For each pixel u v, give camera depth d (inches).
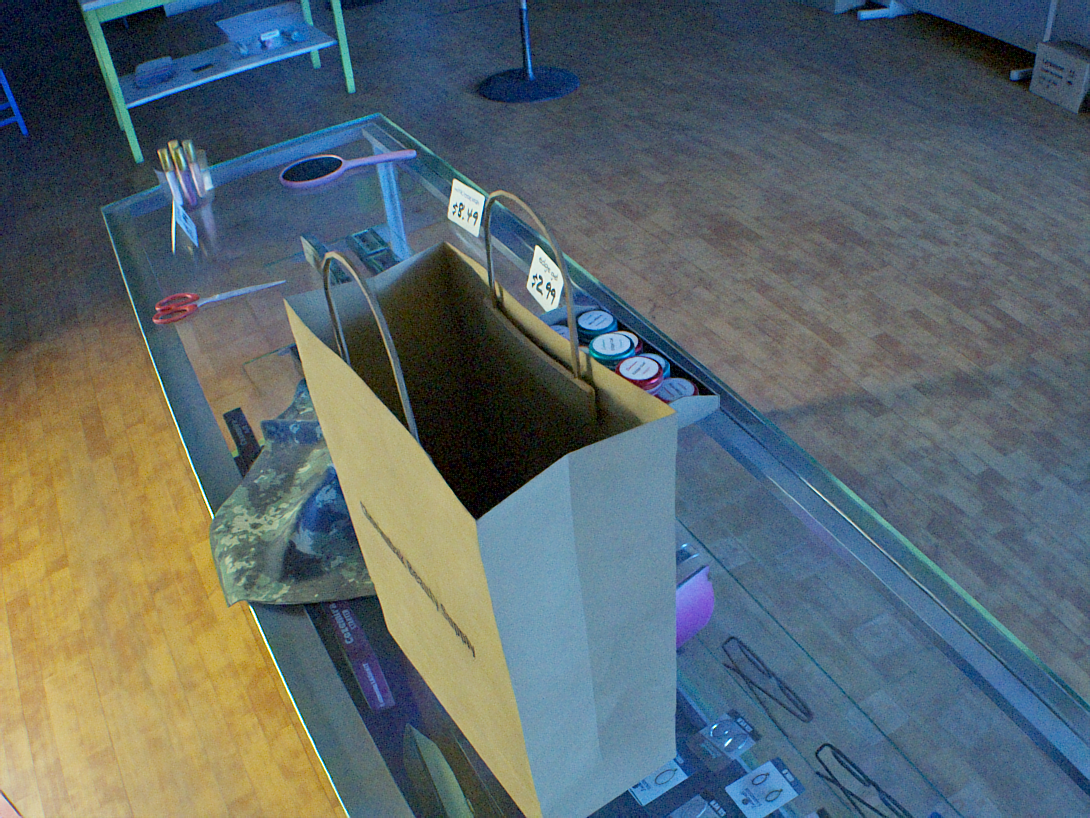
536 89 161.03
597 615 21.30
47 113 180.37
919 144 147.76
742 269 117.54
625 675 23.52
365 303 22.33
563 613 20.35
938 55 184.31
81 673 75.37
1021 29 176.23
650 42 184.76
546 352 21.00
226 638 78.10
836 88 165.69
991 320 110.67
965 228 127.05
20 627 78.78
